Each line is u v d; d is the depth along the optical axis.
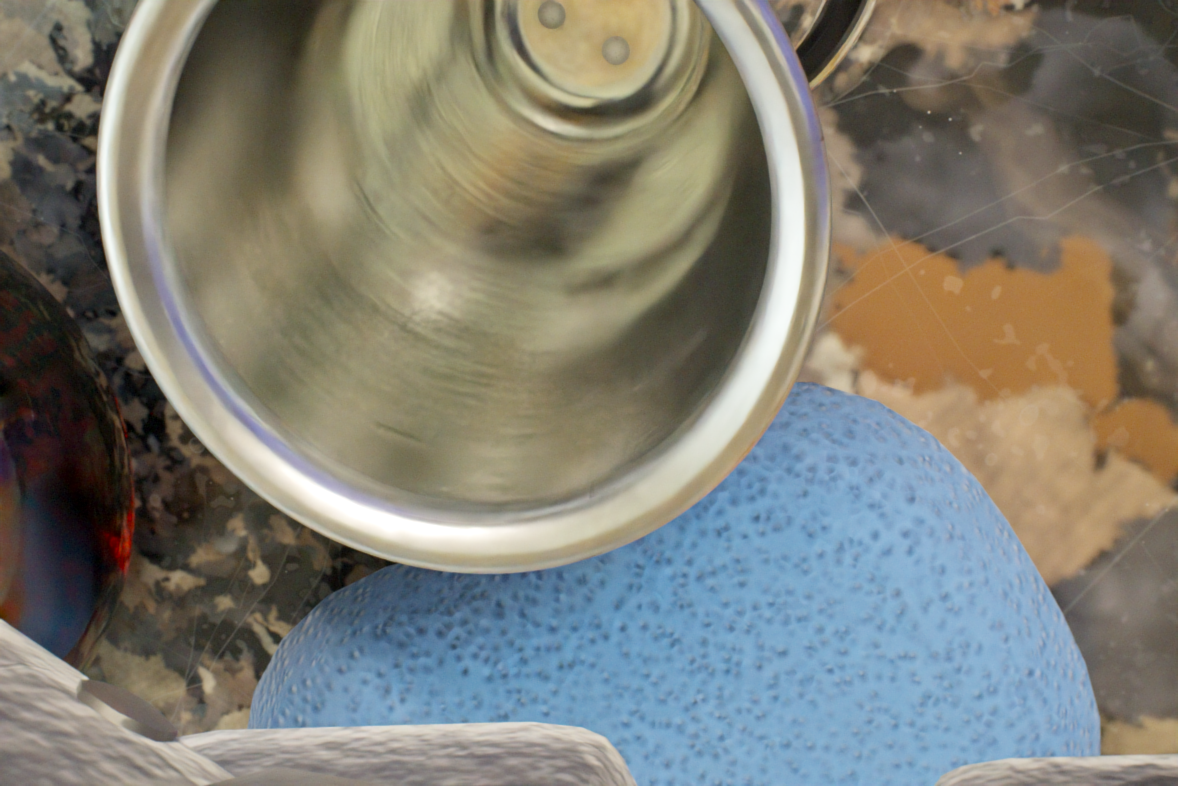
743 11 0.155
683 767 0.261
